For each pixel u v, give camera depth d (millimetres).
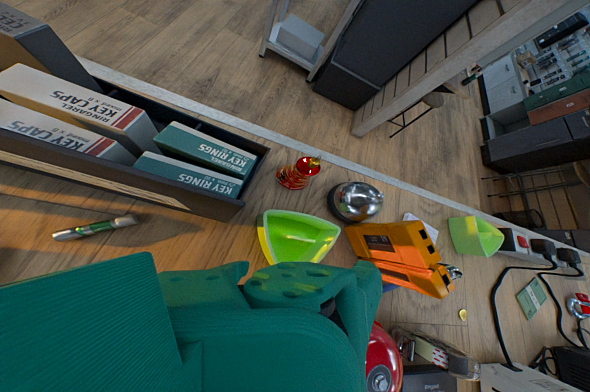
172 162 125
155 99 220
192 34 1215
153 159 121
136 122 125
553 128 1853
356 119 1552
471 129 2505
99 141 112
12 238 147
